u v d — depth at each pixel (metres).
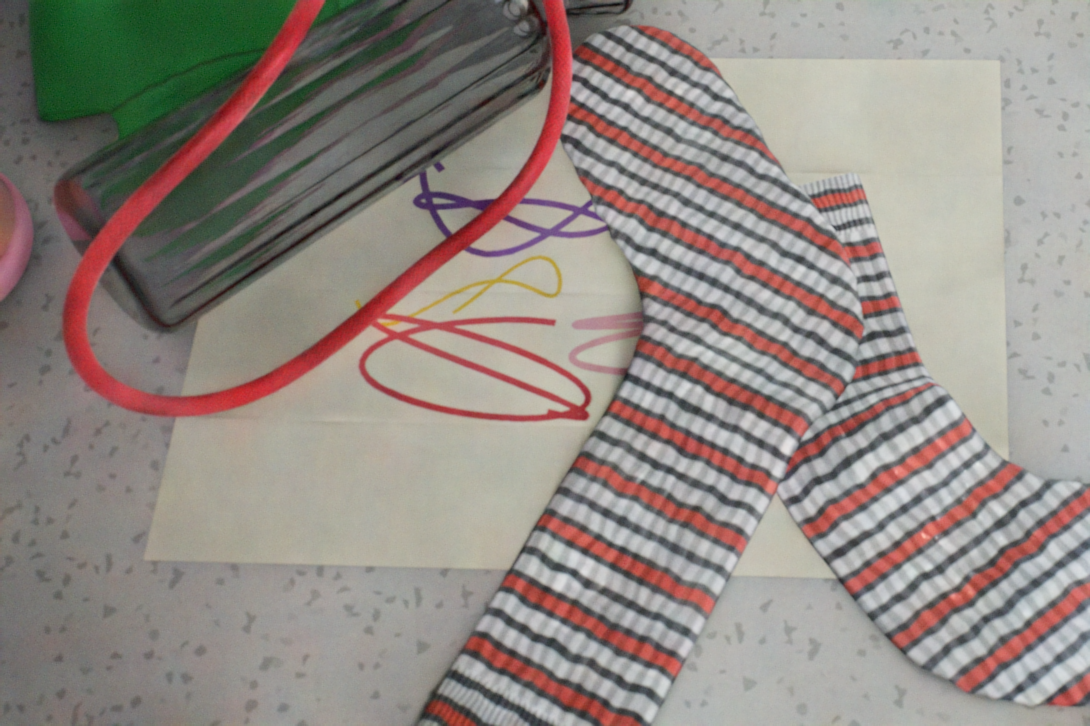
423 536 0.567
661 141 0.631
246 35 0.648
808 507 0.559
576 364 0.594
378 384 0.594
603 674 0.537
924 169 0.625
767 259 0.599
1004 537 0.552
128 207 0.521
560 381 0.591
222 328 0.608
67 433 0.592
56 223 0.633
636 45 0.652
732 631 0.546
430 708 0.535
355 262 0.618
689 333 0.587
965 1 0.661
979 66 0.646
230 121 0.533
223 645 0.553
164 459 0.585
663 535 0.557
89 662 0.552
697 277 0.599
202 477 0.581
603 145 0.631
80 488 0.581
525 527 0.566
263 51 0.645
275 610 0.557
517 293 0.609
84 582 0.565
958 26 0.655
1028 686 0.529
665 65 0.647
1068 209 0.614
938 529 0.554
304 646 0.551
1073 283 0.600
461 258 0.617
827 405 0.568
